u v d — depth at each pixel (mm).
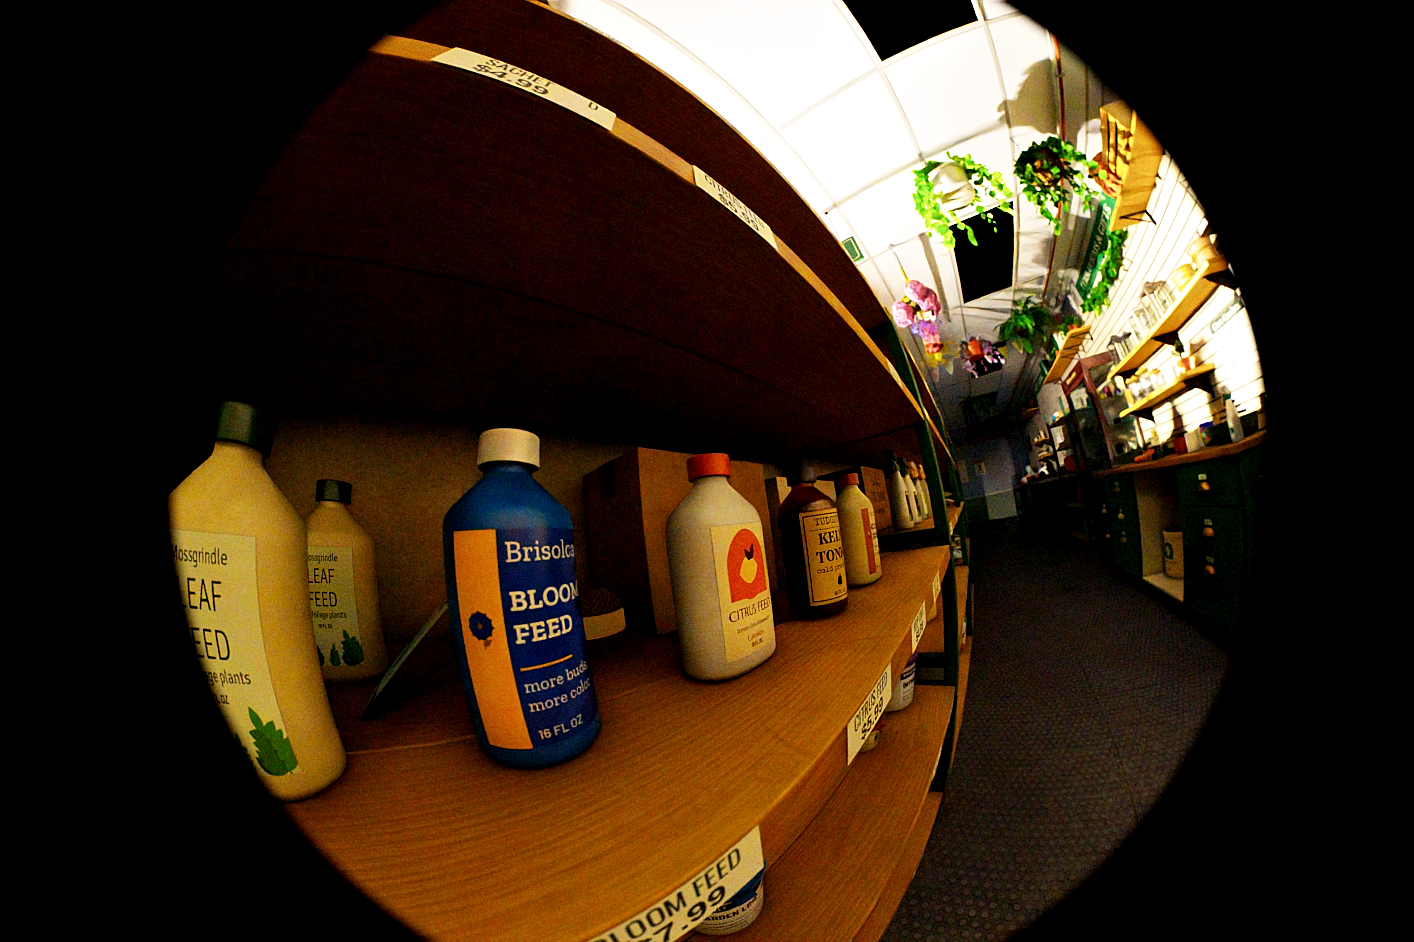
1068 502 2721
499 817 61
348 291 112
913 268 1914
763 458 863
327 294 102
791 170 1201
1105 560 1574
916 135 875
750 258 197
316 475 201
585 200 131
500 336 228
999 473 6386
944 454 1392
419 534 298
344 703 90
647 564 336
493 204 113
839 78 662
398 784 55
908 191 1247
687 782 97
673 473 392
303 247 61
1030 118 504
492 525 114
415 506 301
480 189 101
